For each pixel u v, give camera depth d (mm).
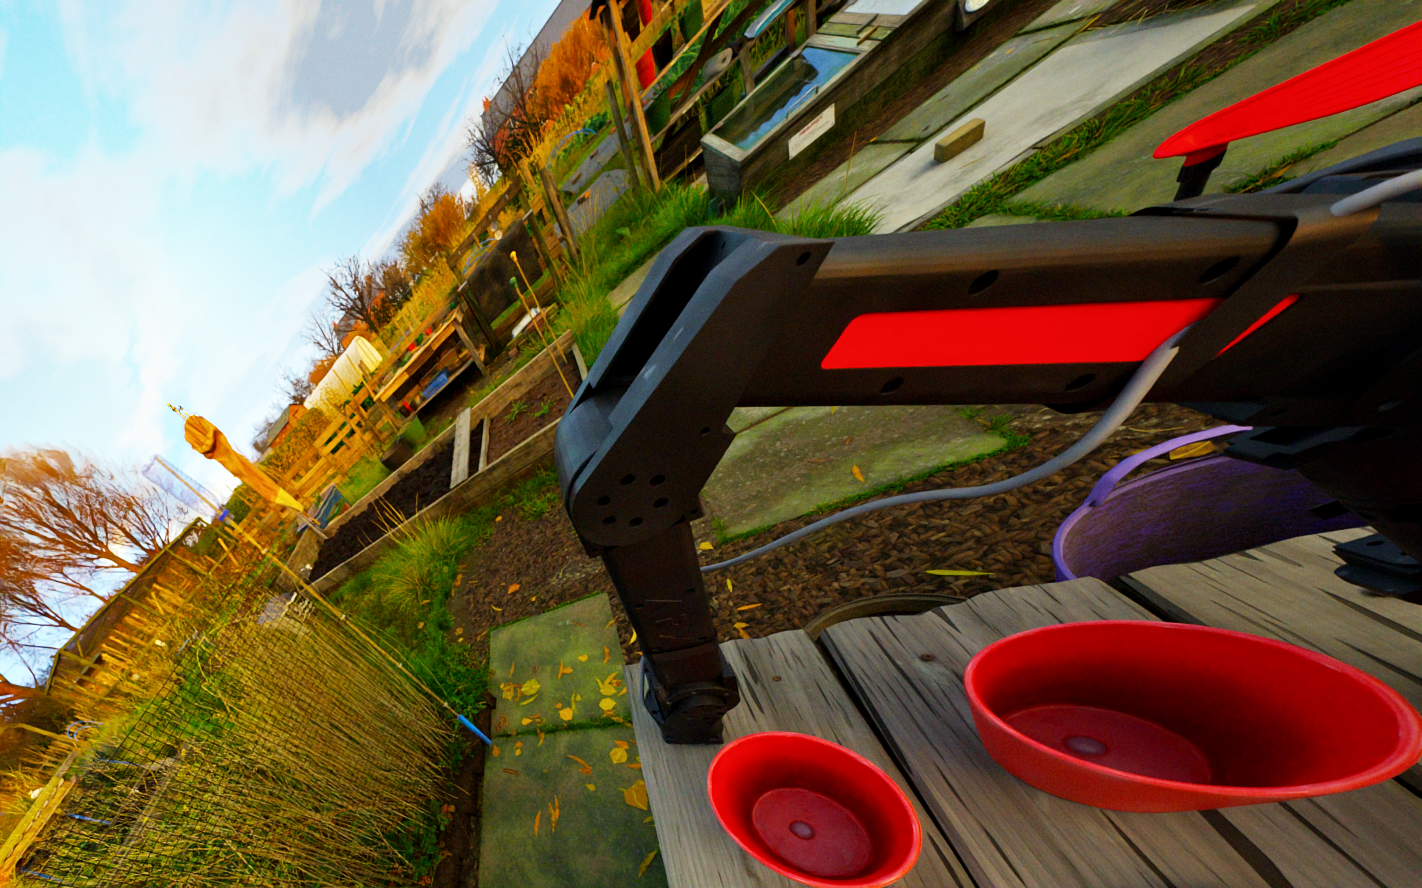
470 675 1775
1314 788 161
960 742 284
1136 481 609
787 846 309
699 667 295
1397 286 106
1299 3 1050
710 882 333
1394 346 115
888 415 1184
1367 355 118
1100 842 229
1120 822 228
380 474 5287
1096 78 1332
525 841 1217
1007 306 120
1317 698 178
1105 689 242
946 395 140
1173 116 1106
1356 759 164
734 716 390
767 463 1379
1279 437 162
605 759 1189
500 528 2422
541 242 3962
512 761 1413
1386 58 618
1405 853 180
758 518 1287
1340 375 122
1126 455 807
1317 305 110
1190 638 202
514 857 1212
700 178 3452
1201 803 187
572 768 1244
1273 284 107
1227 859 204
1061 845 237
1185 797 184
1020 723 267
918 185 1619
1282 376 123
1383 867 181
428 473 3208
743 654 415
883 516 1046
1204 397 130
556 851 1138
